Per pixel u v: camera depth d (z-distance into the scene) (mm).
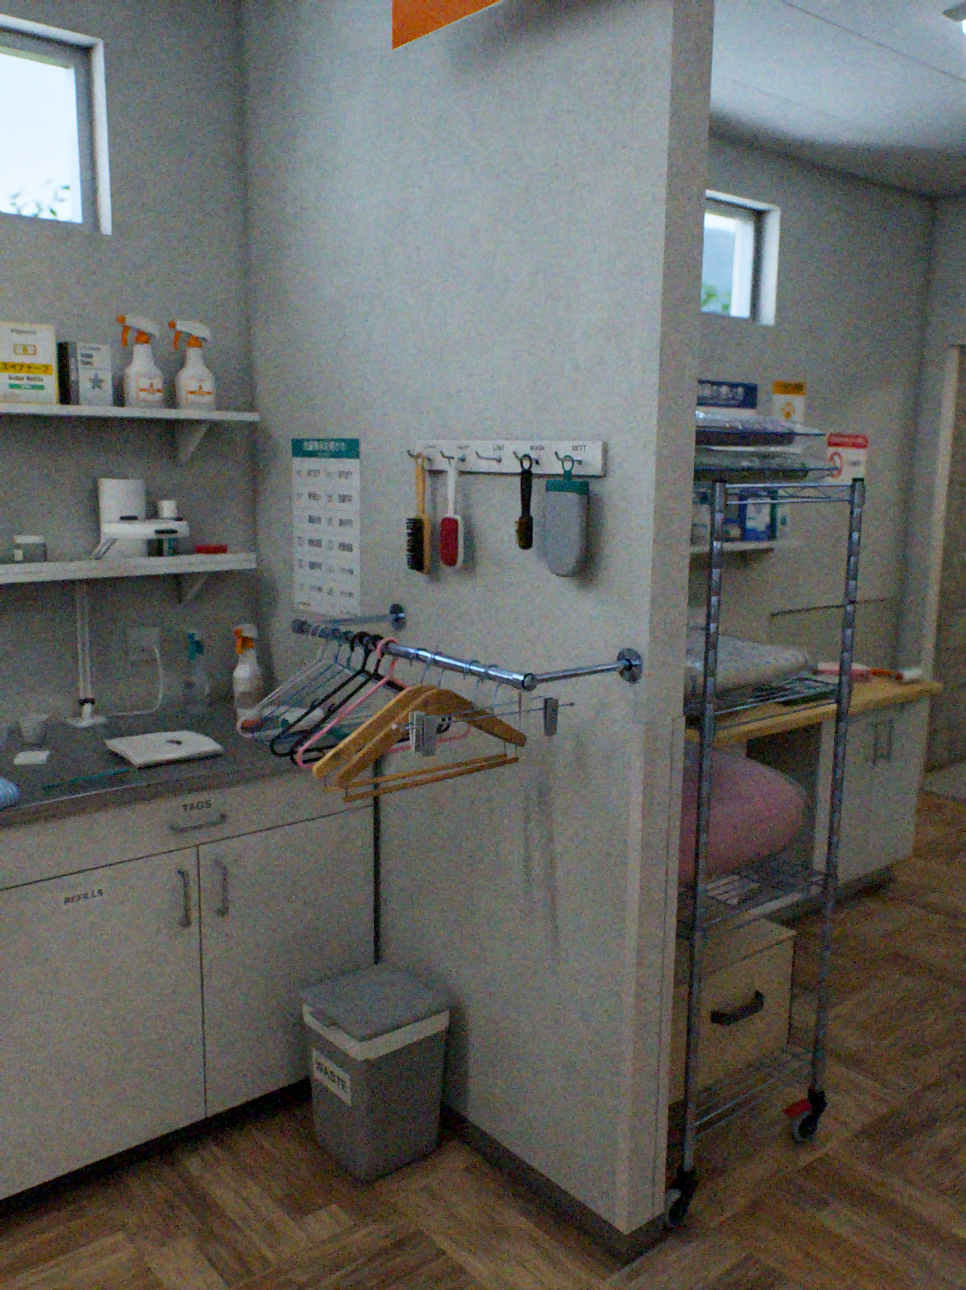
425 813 2489
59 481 2625
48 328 2419
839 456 4637
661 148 1800
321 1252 2150
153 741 2457
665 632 1952
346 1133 2363
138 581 2782
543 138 2001
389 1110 2347
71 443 2630
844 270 4479
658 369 1850
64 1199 2293
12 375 2392
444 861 2452
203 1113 2431
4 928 2097
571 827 2125
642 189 1839
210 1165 2406
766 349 4234
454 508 2238
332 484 2643
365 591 2585
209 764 2351
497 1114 2396
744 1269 2122
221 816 2352
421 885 2529
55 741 2518
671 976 2096
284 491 2822
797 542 4247
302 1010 2561
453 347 2252
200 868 2342
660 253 1823
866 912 3787
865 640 4960
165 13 2633
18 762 2331
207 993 2395
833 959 3429
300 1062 2578
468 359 2220
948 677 5488
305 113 2577
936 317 4855
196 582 2773
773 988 2471
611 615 1989
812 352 4420
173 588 2843
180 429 2756
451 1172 2392
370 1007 2365
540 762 2175
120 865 2227
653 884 2028
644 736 1952
